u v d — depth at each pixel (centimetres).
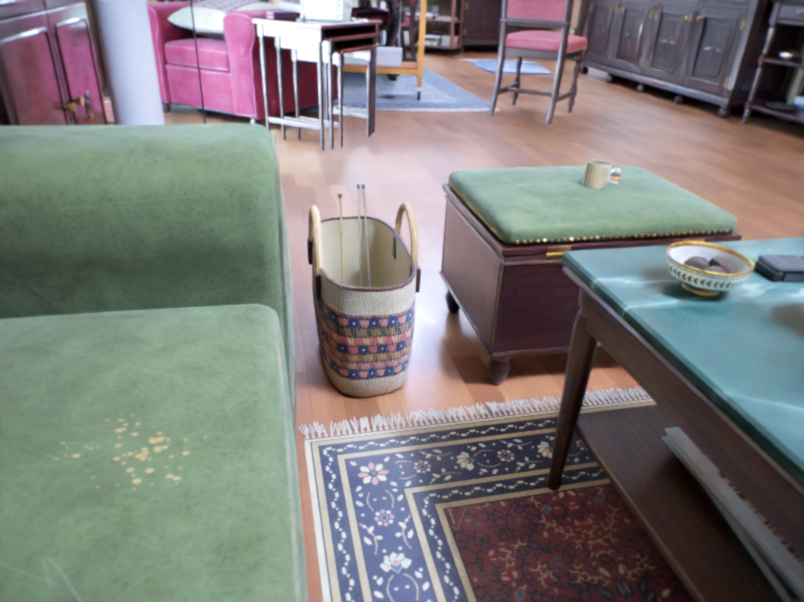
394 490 104.2
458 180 140.5
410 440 115.6
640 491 86.0
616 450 93.4
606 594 88.1
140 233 72.2
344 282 152.6
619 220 118.8
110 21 142.4
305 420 120.3
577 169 145.5
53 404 56.0
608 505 103.2
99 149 71.7
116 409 56.1
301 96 354.6
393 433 117.2
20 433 52.2
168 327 70.7
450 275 150.5
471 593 87.4
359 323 116.1
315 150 303.0
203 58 328.7
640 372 76.5
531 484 106.8
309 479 106.3
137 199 70.5
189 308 75.9
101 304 77.7
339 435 116.8
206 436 54.3
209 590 41.4
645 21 493.5
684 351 65.0
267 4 344.4
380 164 285.3
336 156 294.6
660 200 127.6
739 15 398.5
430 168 282.7
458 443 115.4
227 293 80.9
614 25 535.8
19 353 63.6
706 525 81.1
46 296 75.6
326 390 129.2
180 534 44.9
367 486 104.8
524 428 120.1
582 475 109.2
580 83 543.4
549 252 116.5
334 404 125.1
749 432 55.5
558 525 99.0
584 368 92.3
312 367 136.5
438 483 106.1
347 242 148.2
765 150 341.5
